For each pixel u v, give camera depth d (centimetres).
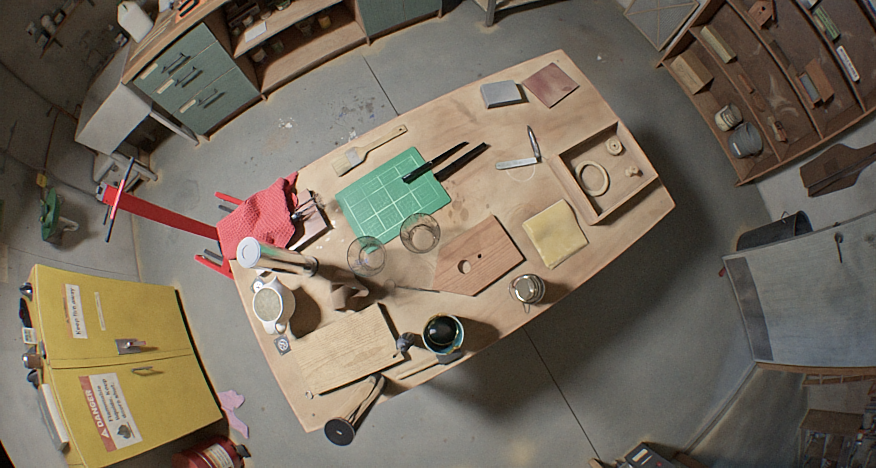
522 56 190.0
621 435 128.2
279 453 121.9
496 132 77.6
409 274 68.0
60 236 72.9
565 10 206.8
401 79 182.5
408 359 63.1
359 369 60.4
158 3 98.2
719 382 133.0
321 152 168.7
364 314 63.7
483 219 71.6
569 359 141.5
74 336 48.8
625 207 73.1
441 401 135.6
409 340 57.4
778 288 108.1
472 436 130.5
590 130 78.8
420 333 64.7
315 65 184.8
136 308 98.5
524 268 68.8
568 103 80.9
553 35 197.3
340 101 178.0
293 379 60.6
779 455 100.8
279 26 138.0
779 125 118.5
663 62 185.1
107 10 69.6
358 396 45.5
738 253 138.6
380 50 189.3
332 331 62.4
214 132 172.8
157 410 77.6
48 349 30.2
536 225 69.6
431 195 72.5
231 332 139.8
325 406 59.2
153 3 95.2
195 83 125.9
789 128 120.1
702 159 174.7
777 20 88.9
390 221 70.7
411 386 61.4
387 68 185.0
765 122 127.8
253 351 137.9
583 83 83.1
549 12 204.8
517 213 72.1
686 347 141.1
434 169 74.6
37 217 54.5
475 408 134.8
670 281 152.1
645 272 153.6
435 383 138.1
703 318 145.6
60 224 75.5
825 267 70.4
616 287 151.4
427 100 178.5
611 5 214.0
